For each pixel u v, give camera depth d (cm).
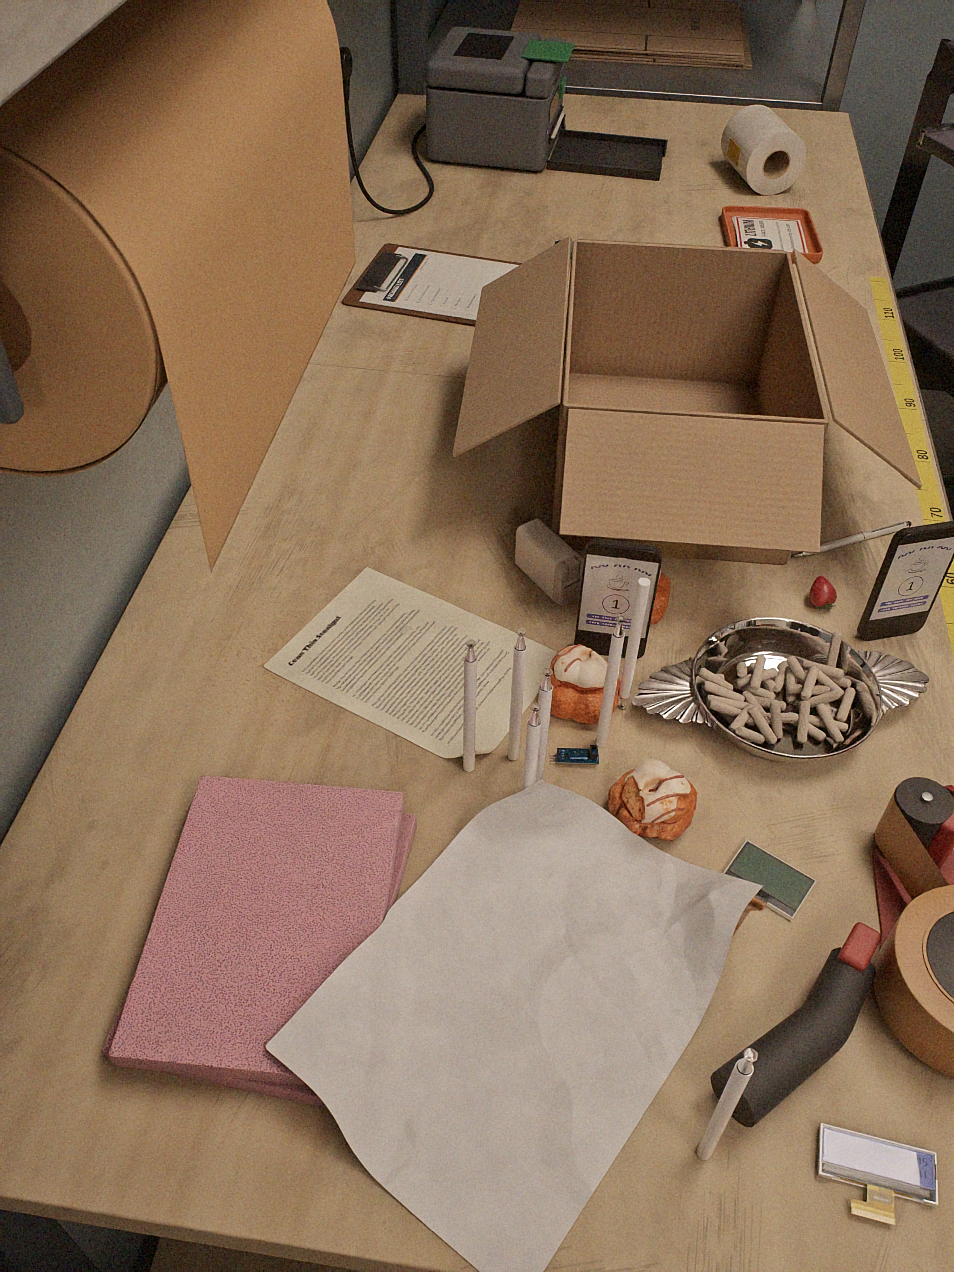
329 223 51.2
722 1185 62.9
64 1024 69.1
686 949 72.0
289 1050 64.4
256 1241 60.8
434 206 151.7
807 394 95.7
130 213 32.1
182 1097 66.0
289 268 45.8
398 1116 65.2
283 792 78.2
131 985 67.8
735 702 86.2
